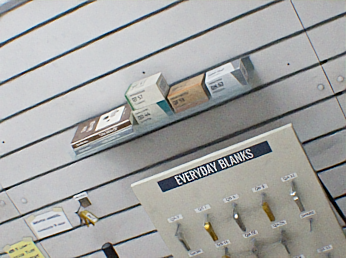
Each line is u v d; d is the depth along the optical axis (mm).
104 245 2159
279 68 2126
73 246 2488
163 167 2313
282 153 1974
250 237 2101
